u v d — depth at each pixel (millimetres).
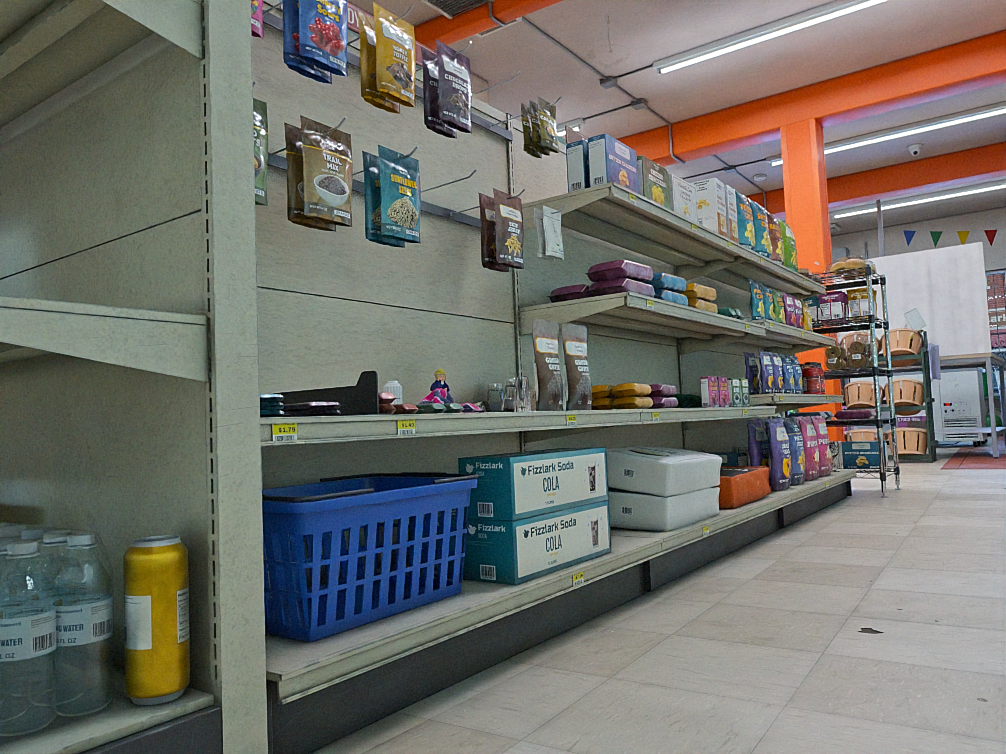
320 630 1155
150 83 1073
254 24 1310
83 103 1188
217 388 950
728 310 2872
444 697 1309
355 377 1728
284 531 1145
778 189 9173
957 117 7003
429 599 1358
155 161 1060
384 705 1220
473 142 2156
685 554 2226
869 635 1562
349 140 1486
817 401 3556
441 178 2029
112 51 1097
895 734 1086
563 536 1638
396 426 1272
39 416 1252
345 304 1719
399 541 1284
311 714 1103
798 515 3204
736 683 1317
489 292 2168
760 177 8584
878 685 1280
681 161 7122
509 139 2278
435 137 2020
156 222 1055
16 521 1294
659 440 3027
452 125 1776
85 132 1182
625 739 1107
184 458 1001
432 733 1158
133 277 1088
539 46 5438
